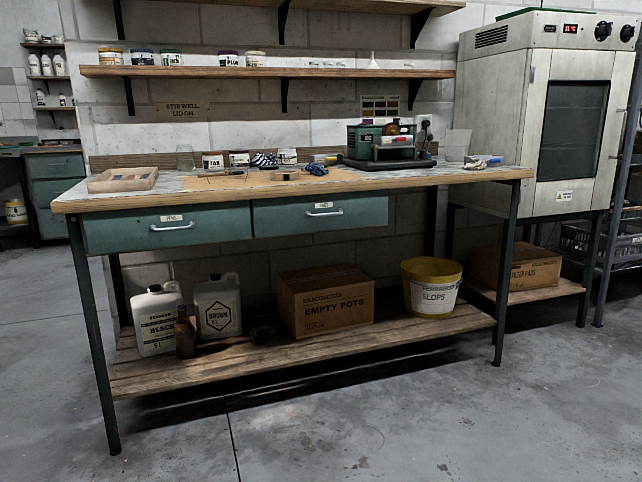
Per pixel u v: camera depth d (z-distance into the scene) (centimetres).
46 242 383.5
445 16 203.0
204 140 183.8
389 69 185.5
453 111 217.4
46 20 389.4
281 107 190.2
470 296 252.4
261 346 168.4
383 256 226.7
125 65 154.5
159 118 175.8
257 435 149.3
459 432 148.7
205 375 150.0
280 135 193.3
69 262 339.0
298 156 196.0
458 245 240.1
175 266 193.9
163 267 192.4
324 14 185.6
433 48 205.2
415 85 202.2
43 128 410.3
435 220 223.2
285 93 185.4
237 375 151.8
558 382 175.0
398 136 163.8
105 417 137.6
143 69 156.7
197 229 128.3
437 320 187.5
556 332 214.9
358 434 148.7
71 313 248.1
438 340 209.7
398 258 230.0
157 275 192.5
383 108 204.9
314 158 183.9
